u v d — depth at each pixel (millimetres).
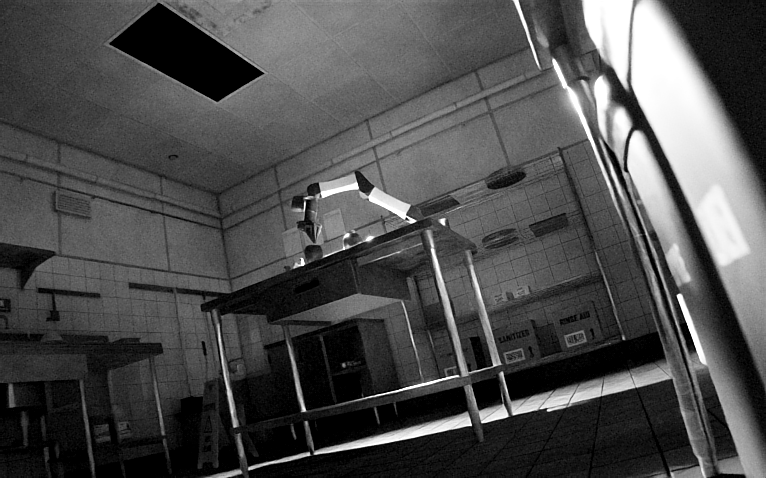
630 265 3844
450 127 4634
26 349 2569
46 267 3546
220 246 5635
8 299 3167
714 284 553
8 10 2602
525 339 3740
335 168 5192
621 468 943
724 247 393
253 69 3876
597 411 1738
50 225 3686
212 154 4975
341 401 4281
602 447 1176
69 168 3921
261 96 4262
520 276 4222
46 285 3499
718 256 423
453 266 4492
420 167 4776
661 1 335
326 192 2363
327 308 2351
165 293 4645
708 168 363
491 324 4267
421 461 1736
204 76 3784
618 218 3937
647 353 3557
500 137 4474
